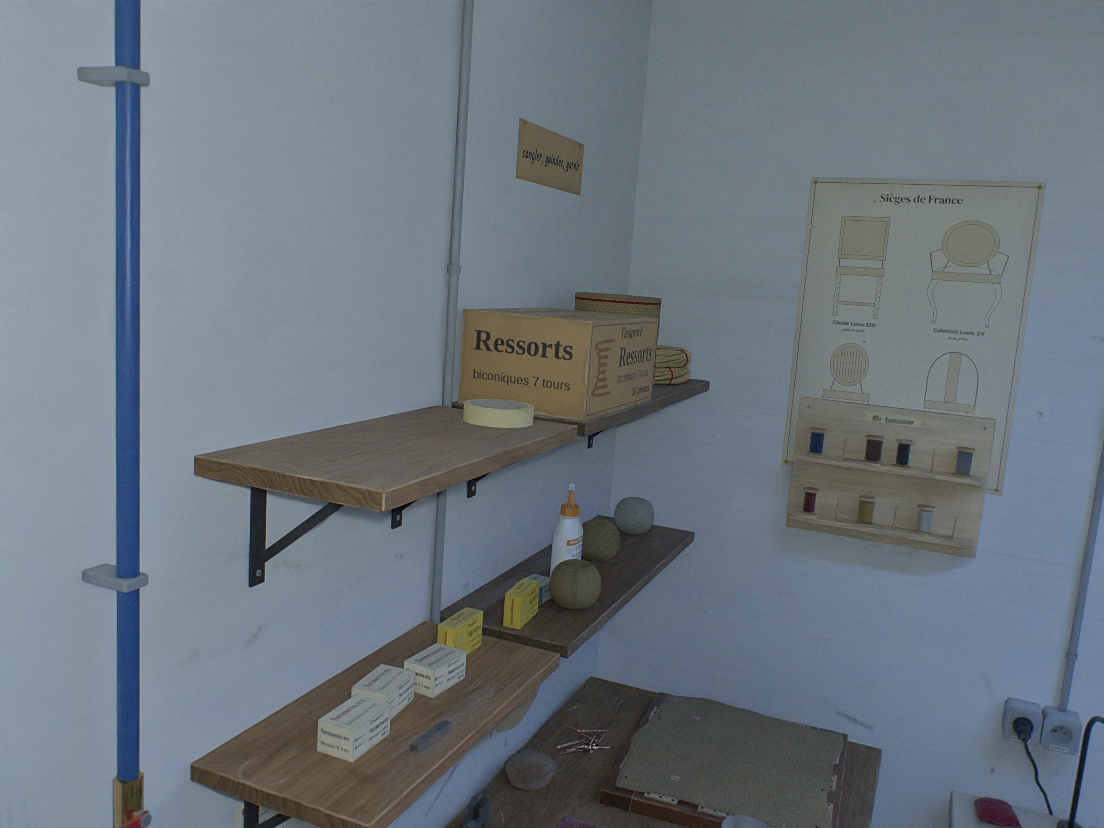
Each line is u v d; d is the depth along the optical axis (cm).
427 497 144.0
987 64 185.1
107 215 83.6
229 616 105.5
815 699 213.9
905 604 203.5
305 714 114.9
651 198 215.2
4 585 78.9
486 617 150.8
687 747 185.8
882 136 194.2
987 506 194.7
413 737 111.3
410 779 102.3
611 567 181.3
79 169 80.4
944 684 202.3
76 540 85.1
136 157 79.2
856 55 194.4
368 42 115.6
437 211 135.9
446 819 165.1
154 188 88.1
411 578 142.6
